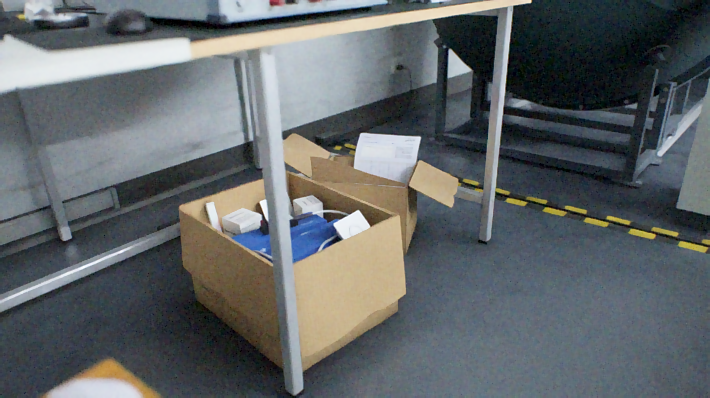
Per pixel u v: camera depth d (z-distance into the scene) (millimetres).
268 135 877
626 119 2984
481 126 2885
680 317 1347
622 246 1682
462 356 1233
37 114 1685
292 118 2547
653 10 1785
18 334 1345
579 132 2783
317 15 1006
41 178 1744
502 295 1452
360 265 1212
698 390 1120
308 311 1120
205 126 2180
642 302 1408
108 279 1573
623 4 1776
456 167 2355
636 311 1373
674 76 2191
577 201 1999
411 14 1046
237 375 1193
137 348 1285
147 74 1932
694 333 1289
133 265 1644
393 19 1006
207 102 2158
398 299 1446
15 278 1590
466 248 1693
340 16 976
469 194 1689
